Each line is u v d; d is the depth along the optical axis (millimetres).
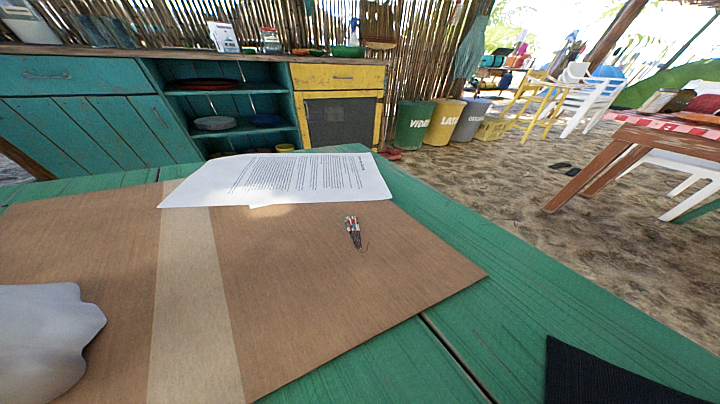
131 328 161
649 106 954
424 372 151
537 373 154
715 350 806
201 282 195
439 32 1895
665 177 2056
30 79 894
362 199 314
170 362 146
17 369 113
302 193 320
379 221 276
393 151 2162
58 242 224
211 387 136
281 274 206
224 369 144
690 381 154
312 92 1395
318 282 200
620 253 1203
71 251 216
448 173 1915
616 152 1094
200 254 220
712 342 830
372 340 166
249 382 139
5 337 114
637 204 1637
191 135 1321
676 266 1139
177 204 284
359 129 1757
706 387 152
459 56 2064
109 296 180
